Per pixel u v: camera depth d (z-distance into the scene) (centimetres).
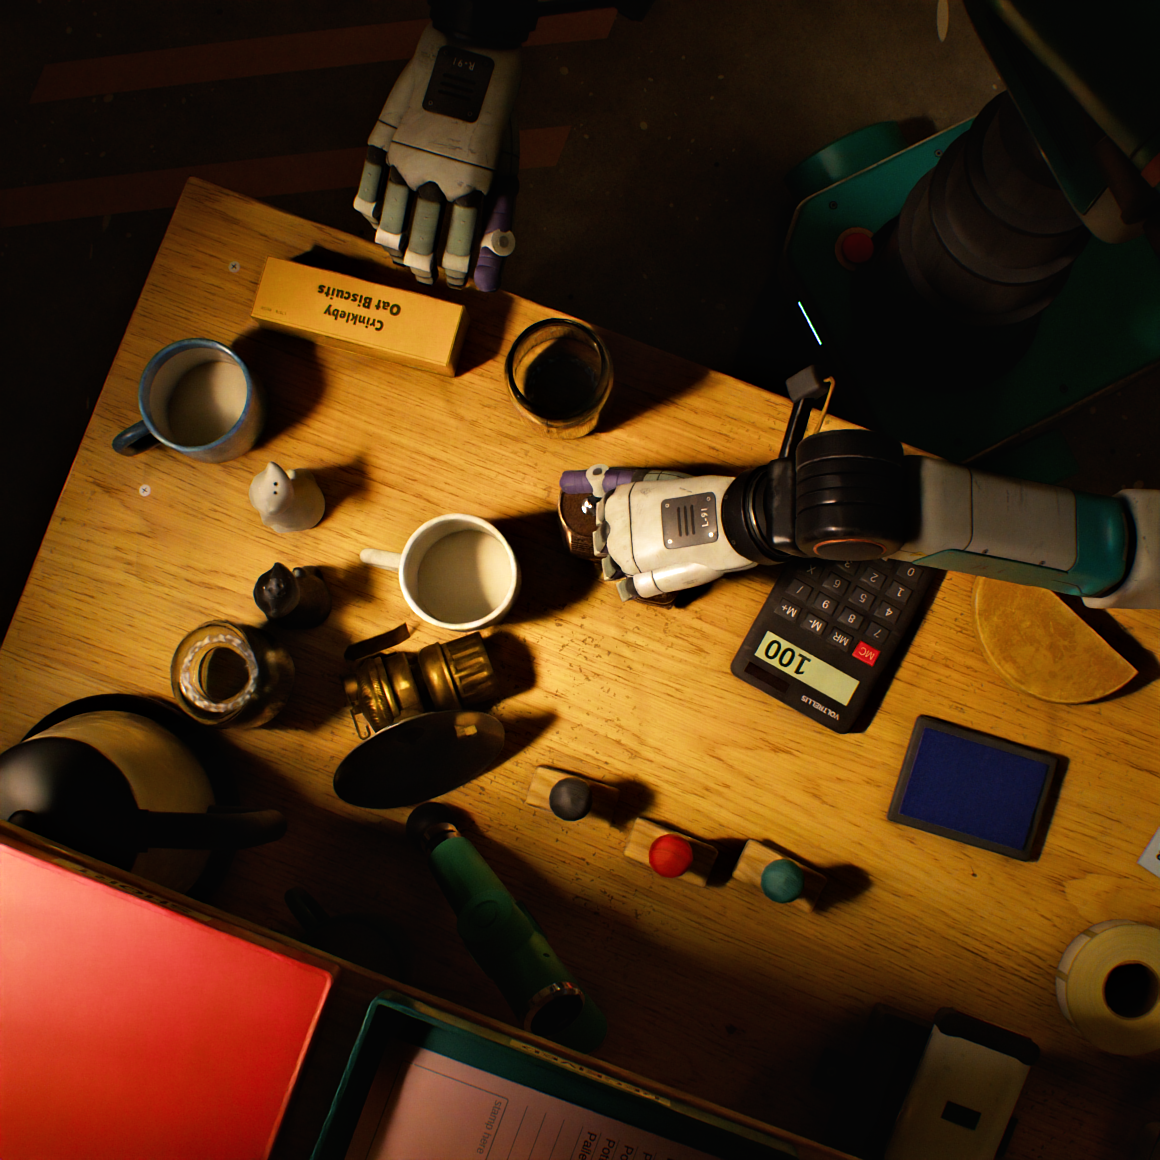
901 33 270.2
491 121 140.2
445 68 139.9
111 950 129.1
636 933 176.4
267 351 179.7
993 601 174.0
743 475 159.1
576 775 177.2
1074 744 176.0
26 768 156.4
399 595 178.4
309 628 177.9
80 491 179.7
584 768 177.2
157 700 177.5
